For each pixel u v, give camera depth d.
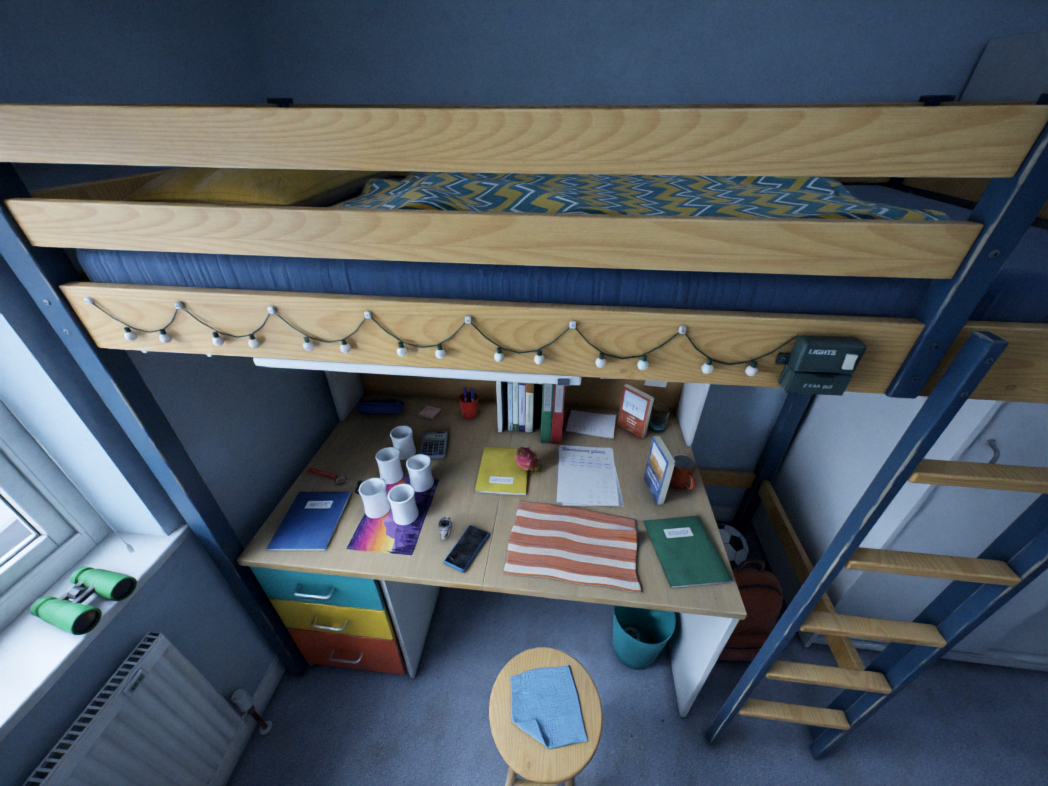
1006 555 0.918
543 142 0.573
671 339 0.712
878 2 1.146
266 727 1.539
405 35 1.294
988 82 1.144
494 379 0.795
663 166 0.573
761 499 2.026
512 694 1.217
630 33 1.234
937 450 1.215
